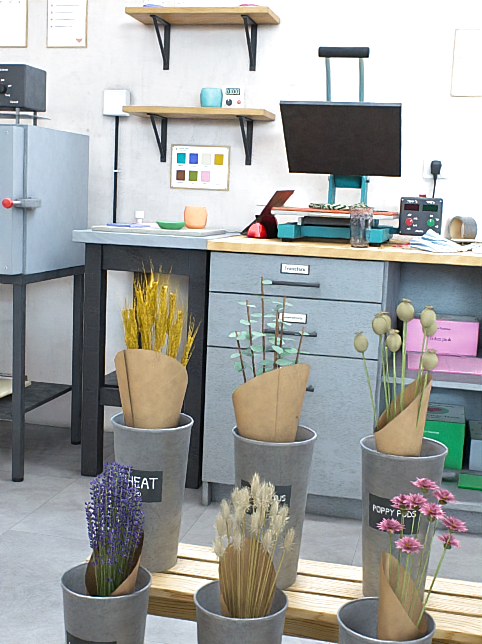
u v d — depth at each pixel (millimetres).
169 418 1431
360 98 2743
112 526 1227
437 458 1317
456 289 3105
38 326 3509
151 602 1573
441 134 3072
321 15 3113
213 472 2681
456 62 3027
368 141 2741
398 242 2970
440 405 3091
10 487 2807
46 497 2732
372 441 1412
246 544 1251
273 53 3167
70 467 3034
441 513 1152
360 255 2485
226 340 2619
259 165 3229
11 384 3083
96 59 3318
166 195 3323
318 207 2793
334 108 2654
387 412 1320
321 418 2584
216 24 3200
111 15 3283
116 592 1245
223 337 2620
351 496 2593
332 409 2573
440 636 1297
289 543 1186
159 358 1395
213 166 3264
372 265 2495
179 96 3264
